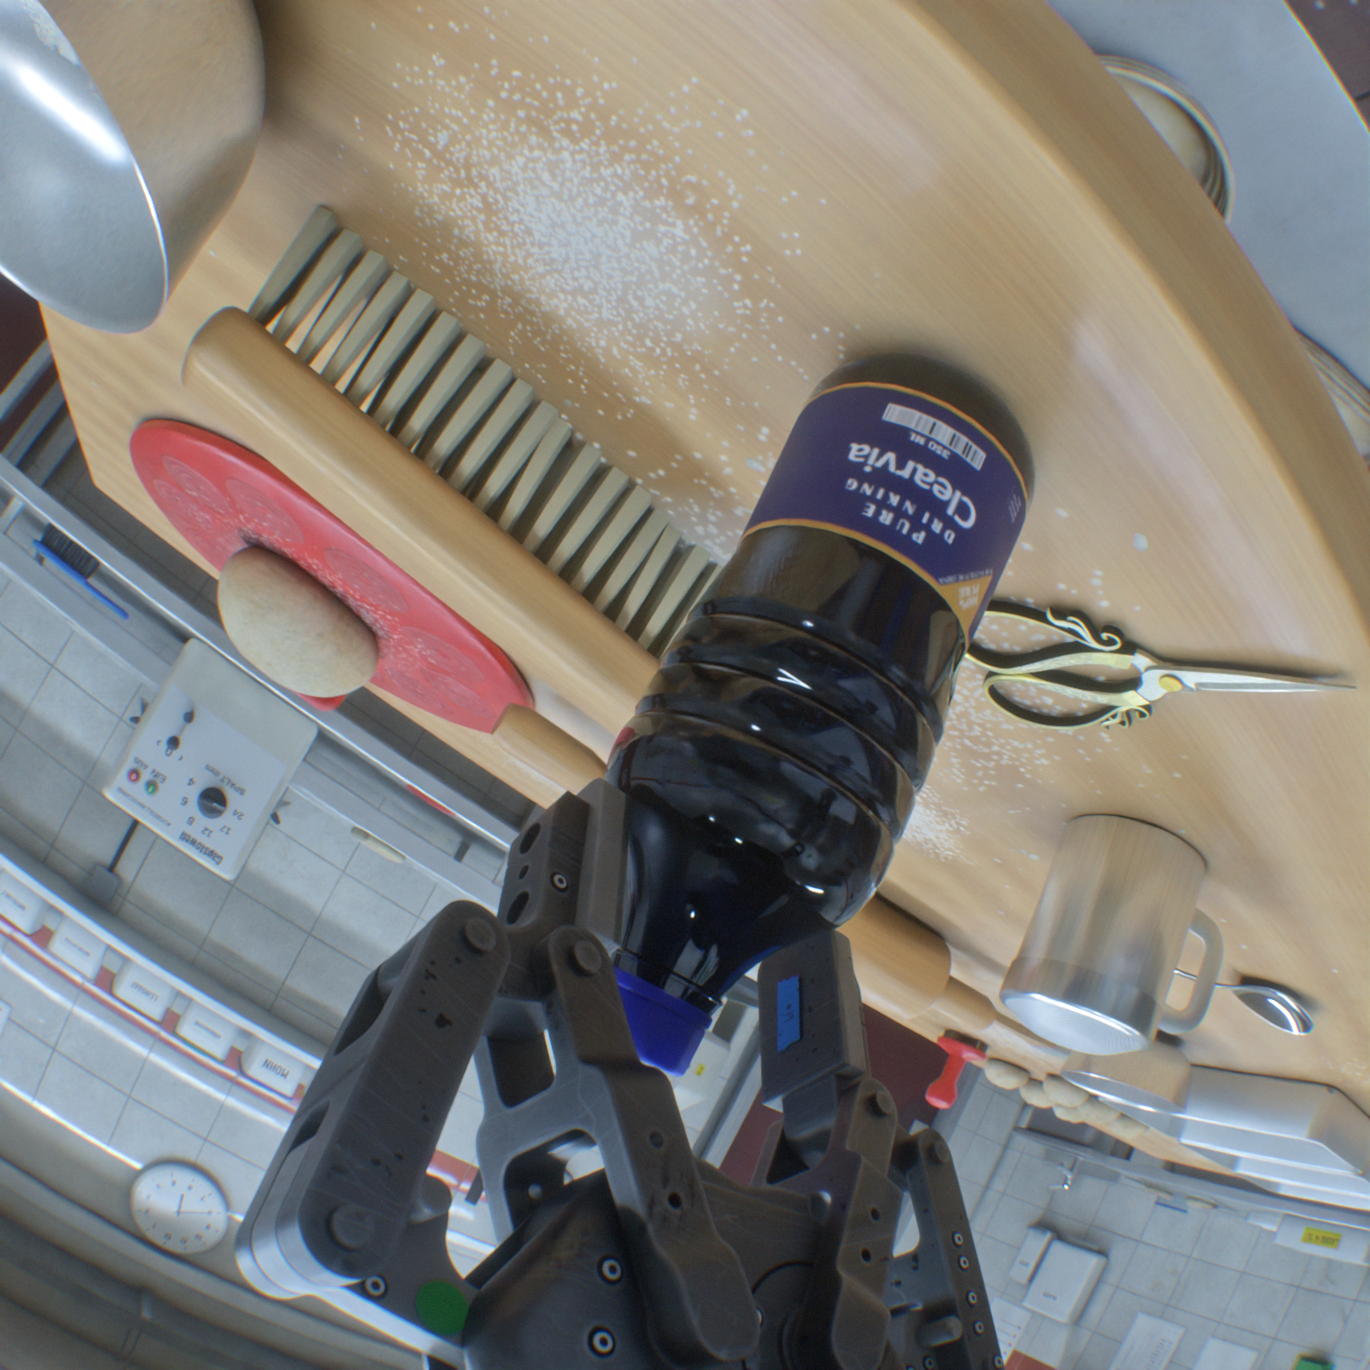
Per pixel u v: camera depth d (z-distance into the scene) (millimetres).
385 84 196
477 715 720
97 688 2084
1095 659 271
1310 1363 1837
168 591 1643
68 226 228
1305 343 736
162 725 1641
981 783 408
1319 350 742
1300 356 195
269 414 247
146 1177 1951
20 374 1497
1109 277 161
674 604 338
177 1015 2107
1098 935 343
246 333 238
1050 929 359
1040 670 293
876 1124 159
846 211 181
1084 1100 1059
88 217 231
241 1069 2026
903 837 525
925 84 143
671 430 288
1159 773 320
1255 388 174
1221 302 171
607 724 345
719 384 256
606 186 204
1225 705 263
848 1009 179
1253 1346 2104
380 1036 102
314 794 1851
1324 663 219
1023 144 145
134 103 132
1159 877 347
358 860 2418
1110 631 258
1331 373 724
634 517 325
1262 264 722
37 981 1909
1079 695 293
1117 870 353
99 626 1635
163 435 500
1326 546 188
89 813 2045
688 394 267
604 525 326
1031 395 202
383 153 222
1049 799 387
